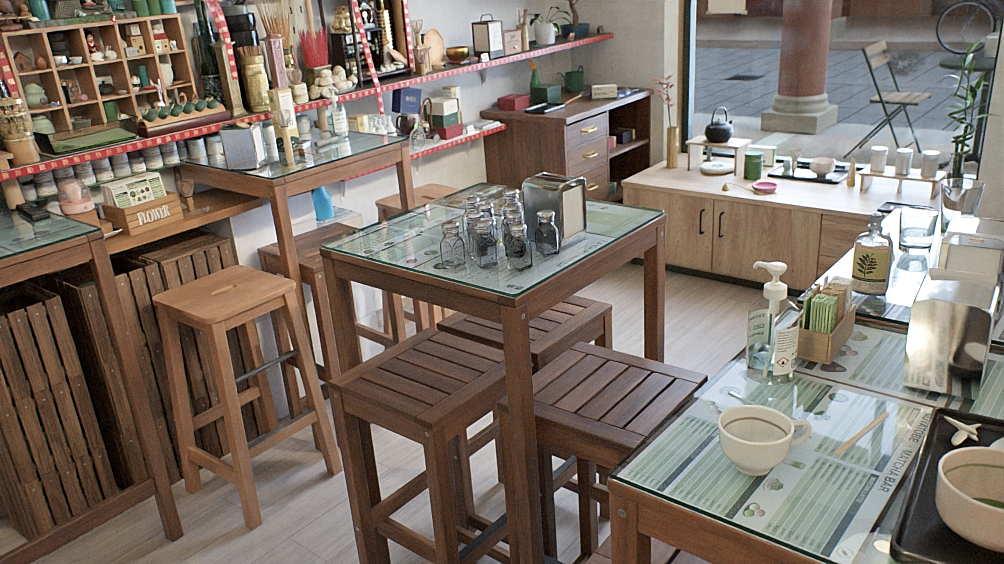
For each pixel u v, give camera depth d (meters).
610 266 1.927
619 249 1.944
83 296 2.573
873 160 3.899
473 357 2.108
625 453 1.711
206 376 2.969
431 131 3.861
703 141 4.402
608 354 2.072
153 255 2.815
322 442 2.885
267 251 2.982
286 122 2.838
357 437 2.107
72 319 2.682
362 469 2.144
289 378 3.208
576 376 1.980
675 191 4.199
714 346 3.638
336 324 2.091
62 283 2.629
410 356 2.137
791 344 1.230
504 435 1.919
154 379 2.813
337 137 3.106
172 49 2.856
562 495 2.739
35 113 2.596
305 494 2.842
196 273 2.858
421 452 3.028
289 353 2.717
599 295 4.239
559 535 2.557
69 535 2.389
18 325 2.442
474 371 2.038
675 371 1.969
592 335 2.309
